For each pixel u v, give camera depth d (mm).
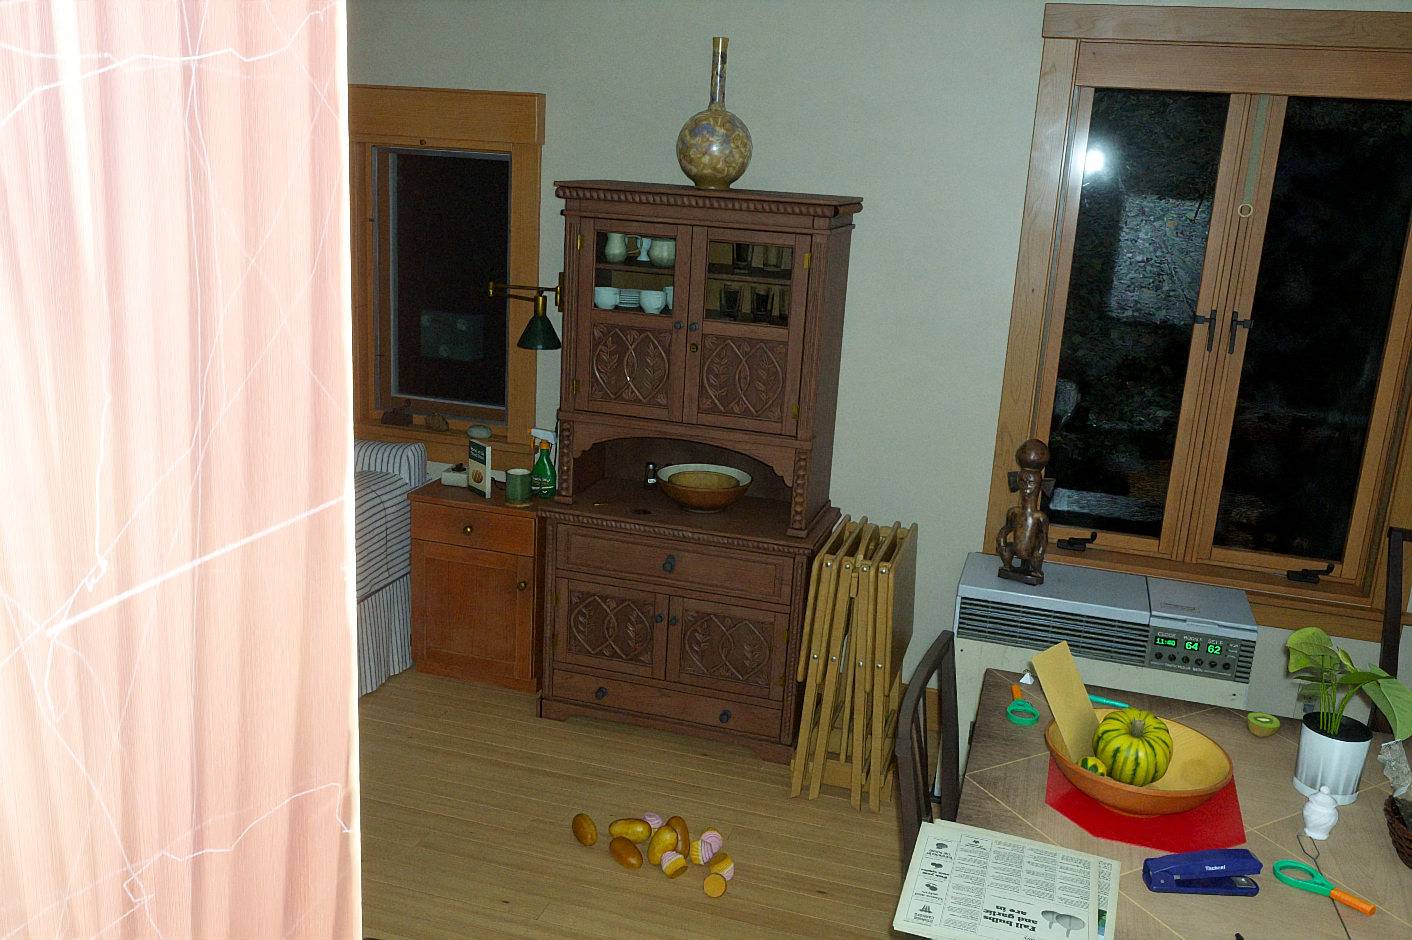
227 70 158
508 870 3108
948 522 3843
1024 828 1995
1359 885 1889
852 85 3623
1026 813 2041
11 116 128
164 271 152
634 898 3024
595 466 4018
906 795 1988
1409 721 2089
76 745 148
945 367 3735
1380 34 3196
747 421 3555
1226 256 3542
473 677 4148
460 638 4086
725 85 3729
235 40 159
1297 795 2153
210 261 160
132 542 153
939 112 3571
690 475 3897
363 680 3974
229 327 165
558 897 3010
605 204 3527
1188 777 2112
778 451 3551
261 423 175
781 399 3519
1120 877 1873
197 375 160
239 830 182
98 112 139
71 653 145
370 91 3992
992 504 3773
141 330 150
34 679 140
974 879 1822
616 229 3535
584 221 3557
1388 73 3229
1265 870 1915
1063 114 3461
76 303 139
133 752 158
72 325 139
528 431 4011
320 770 201
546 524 3778
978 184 3586
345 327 192
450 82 3979
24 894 143
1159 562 3757
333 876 209
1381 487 3565
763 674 3689
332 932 211
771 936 2909
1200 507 3725
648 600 3737
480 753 3683
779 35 3650
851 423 3859
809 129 3688
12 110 128
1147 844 1964
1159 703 2492
